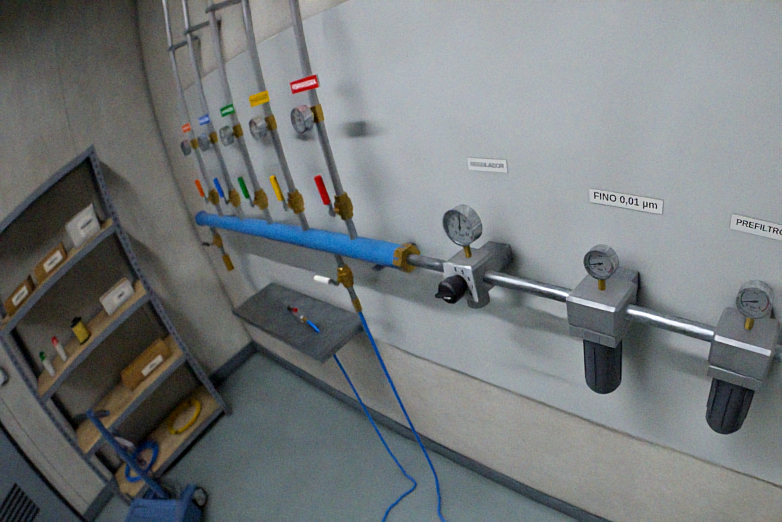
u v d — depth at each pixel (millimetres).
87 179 1178
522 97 696
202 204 1714
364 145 933
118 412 1503
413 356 1523
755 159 598
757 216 656
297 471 1912
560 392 1200
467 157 833
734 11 468
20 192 749
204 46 956
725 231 699
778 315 751
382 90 802
